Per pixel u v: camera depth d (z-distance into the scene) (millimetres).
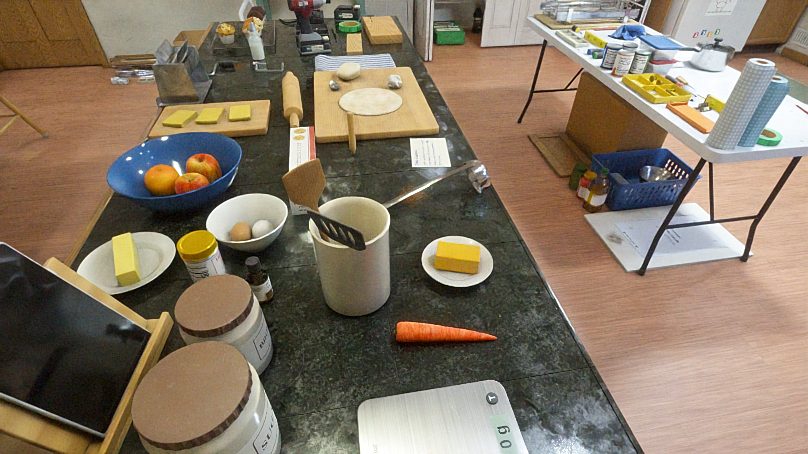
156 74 1308
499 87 3829
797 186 2689
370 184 1059
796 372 1694
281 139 1225
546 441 591
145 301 770
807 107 1839
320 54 1771
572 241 2270
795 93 3793
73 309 595
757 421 1542
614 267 2126
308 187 591
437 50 4569
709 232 2314
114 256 799
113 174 935
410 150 1187
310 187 593
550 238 2286
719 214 2462
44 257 2132
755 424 1534
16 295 540
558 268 2116
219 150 1067
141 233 881
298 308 762
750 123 1519
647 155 2638
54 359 550
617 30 2570
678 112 1757
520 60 4365
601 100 2703
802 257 2197
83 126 3179
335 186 1051
